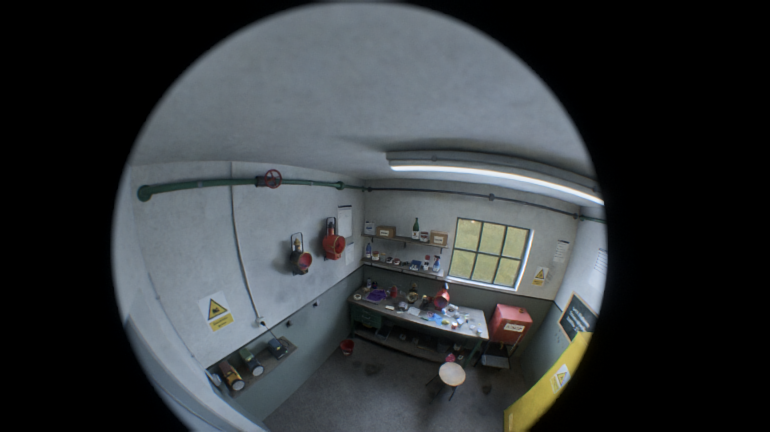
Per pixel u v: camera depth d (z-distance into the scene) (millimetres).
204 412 372
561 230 1021
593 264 557
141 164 259
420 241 1963
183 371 379
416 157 742
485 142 479
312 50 151
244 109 296
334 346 2239
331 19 86
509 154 506
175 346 396
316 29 103
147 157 250
